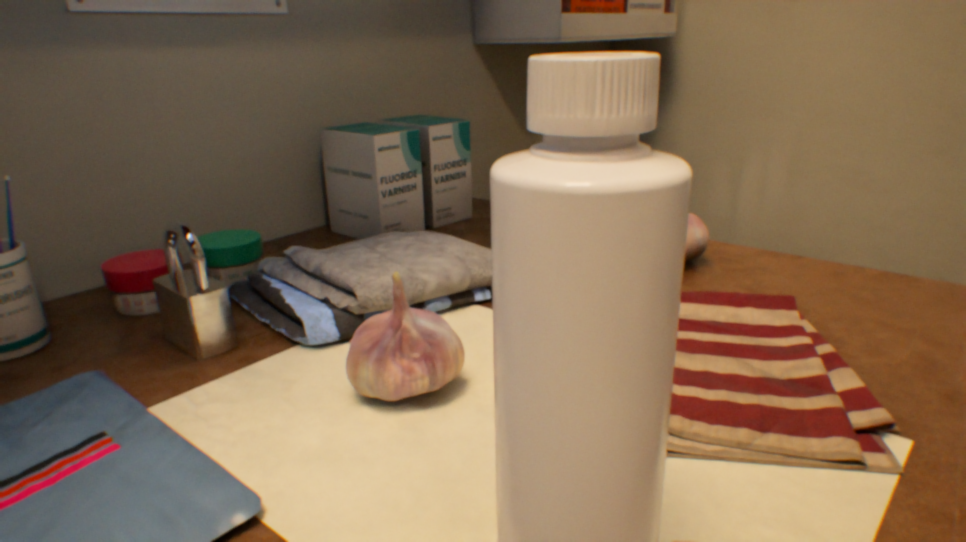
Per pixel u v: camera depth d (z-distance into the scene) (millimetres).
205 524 240
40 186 454
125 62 477
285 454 291
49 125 450
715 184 931
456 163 622
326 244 582
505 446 181
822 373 320
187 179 530
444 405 325
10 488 271
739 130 888
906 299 437
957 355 364
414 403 328
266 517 253
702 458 280
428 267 425
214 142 540
